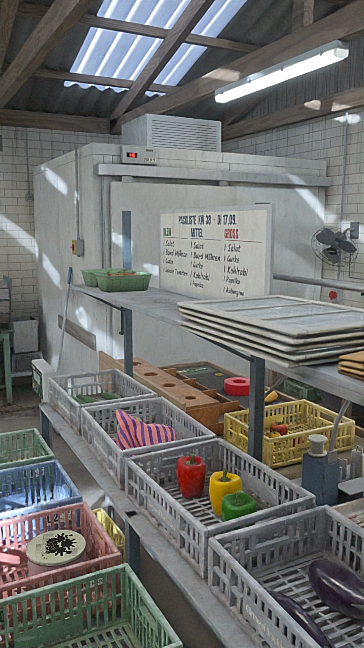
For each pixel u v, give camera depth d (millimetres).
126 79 5305
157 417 1933
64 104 5719
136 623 1270
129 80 5294
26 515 1533
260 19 4694
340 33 2819
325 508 1181
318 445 1645
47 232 5197
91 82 5129
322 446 1649
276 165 4585
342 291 4821
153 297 1802
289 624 831
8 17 3869
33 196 5613
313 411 2239
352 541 1175
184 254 1751
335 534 1158
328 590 996
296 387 4775
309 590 1085
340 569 1017
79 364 4568
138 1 4257
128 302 1682
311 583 1040
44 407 2175
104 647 1279
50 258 5171
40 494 1889
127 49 4816
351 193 4642
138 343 4190
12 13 3832
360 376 841
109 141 5928
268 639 903
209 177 4231
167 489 1479
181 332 4350
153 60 4818
